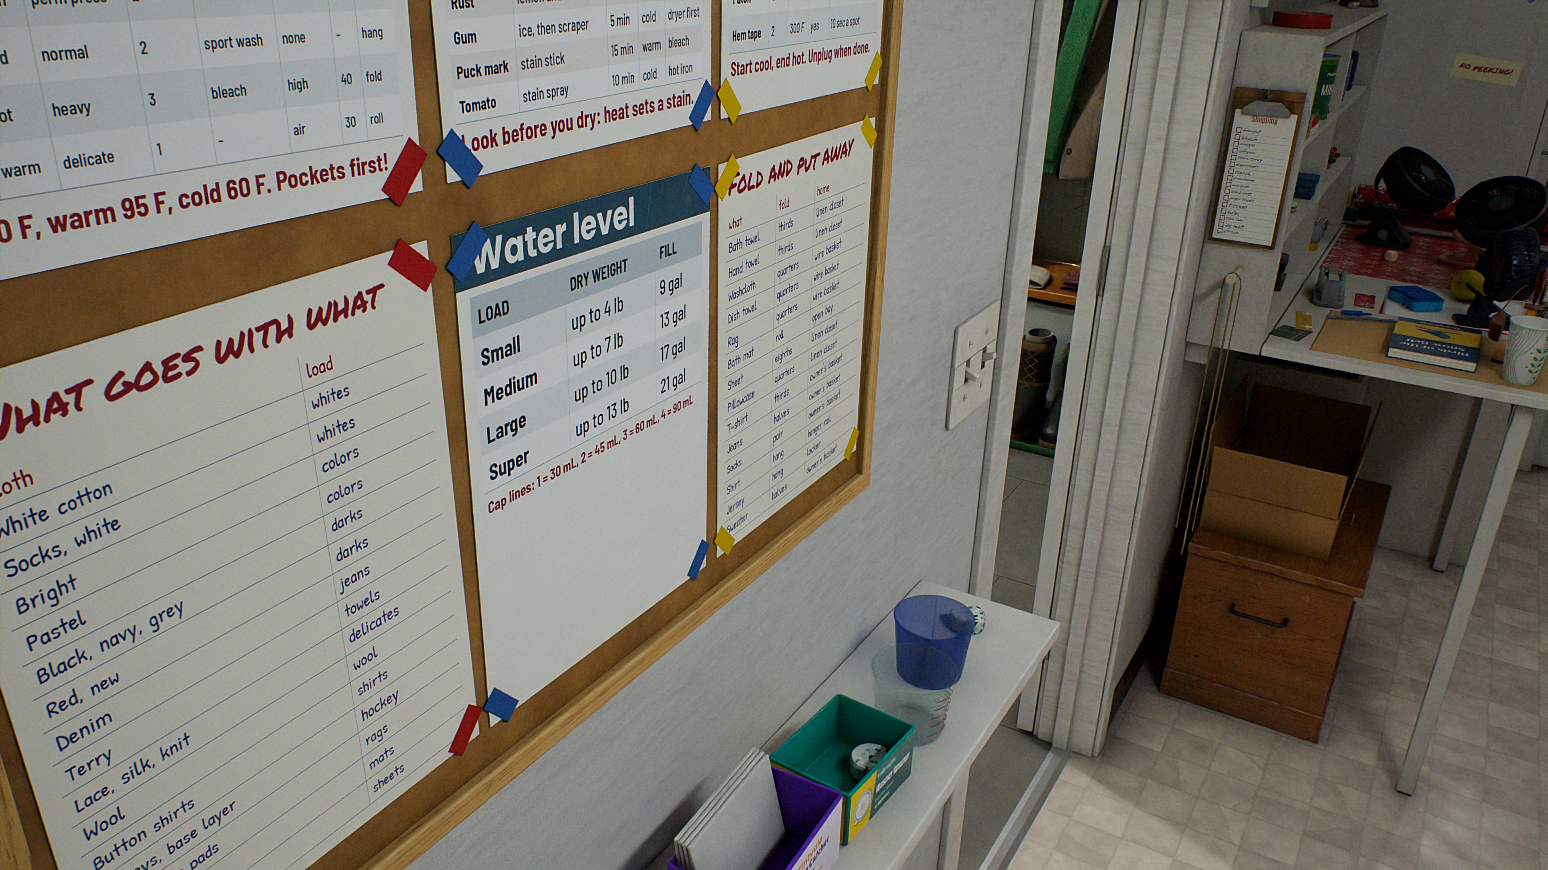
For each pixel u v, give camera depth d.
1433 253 2.934
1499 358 2.208
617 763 0.808
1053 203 4.439
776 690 1.010
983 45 1.072
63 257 0.395
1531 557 3.384
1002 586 3.151
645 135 0.656
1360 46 2.994
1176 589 3.049
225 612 0.485
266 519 0.492
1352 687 2.779
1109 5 3.926
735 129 0.733
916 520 1.216
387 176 0.505
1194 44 1.938
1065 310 4.108
